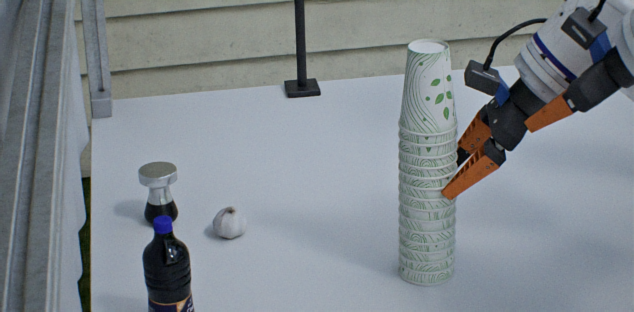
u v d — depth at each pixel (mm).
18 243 777
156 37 3806
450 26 3960
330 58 3944
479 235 1884
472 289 1751
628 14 1466
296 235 1898
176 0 3762
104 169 2110
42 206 801
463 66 4030
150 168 1911
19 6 1269
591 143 2153
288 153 2147
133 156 2151
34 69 1025
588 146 2143
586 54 1594
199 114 2299
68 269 1576
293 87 2368
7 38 1195
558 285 1752
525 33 4012
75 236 1777
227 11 3819
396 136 2196
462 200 1983
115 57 3803
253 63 3905
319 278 1788
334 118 2269
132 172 2097
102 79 2308
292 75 3940
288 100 2345
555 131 2199
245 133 2222
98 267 1826
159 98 2369
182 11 3795
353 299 1736
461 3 3942
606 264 1798
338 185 2039
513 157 2113
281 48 3887
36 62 1049
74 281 1605
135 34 3791
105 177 2083
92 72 2299
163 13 3786
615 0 1566
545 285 1753
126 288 1773
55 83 983
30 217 791
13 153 872
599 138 2170
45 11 1164
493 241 1867
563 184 2022
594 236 1870
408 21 3931
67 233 1591
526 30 4009
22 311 694
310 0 3854
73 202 1766
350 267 1812
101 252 1864
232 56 3868
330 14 3879
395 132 2211
